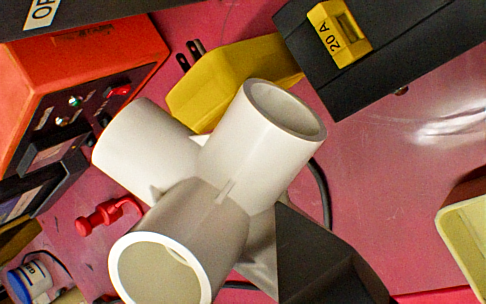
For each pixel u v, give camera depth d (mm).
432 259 272
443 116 233
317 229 95
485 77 212
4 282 1412
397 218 277
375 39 190
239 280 422
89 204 586
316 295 62
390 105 250
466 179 238
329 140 287
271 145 119
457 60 218
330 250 83
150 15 355
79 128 381
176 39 346
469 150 231
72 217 645
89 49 300
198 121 238
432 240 267
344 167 288
